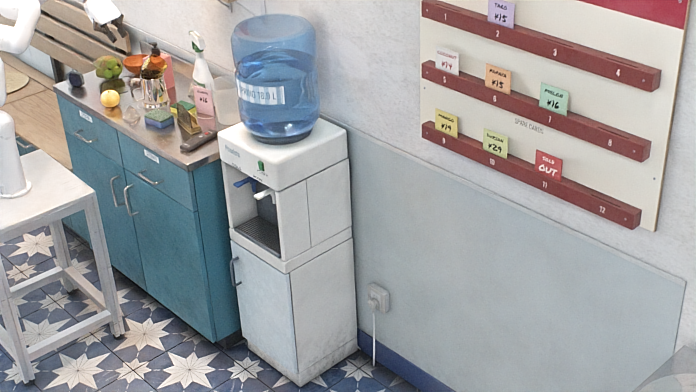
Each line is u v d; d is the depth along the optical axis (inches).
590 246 101.52
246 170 123.12
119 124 135.77
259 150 120.38
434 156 114.60
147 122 135.36
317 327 135.05
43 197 133.61
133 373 141.36
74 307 155.36
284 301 129.23
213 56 142.72
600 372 107.84
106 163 144.59
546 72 96.23
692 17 82.56
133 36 158.56
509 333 116.94
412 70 111.55
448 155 112.68
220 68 142.13
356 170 127.13
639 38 86.70
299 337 133.05
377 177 124.33
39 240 172.44
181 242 135.91
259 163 119.42
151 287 150.47
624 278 99.74
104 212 152.74
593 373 108.75
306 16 122.36
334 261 132.33
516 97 98.93
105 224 154.40
